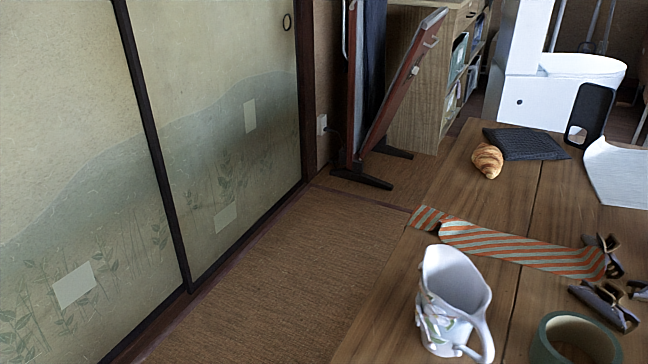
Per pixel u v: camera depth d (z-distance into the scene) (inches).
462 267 22.55
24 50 37.20
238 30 59.23
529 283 27.04
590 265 27.82
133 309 55.98
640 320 24.54
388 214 79.01
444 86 87.95
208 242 64.51
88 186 45.86
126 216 51.36
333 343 56.27
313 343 56.34
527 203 34.04
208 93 56.88
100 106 44.90
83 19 41.14
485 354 18.70
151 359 54.89
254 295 63.40
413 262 28.78
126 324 55.51
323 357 54.58
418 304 22.78
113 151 47.60
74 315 48.13
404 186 86.59
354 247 71.70
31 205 40.92
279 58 69.75
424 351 23.12
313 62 78.13
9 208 39.19
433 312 20.90
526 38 88.80
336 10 82.31
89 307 49.70
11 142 38.02
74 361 49.61
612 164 38.43
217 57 56.78
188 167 56.82
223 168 63.51
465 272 22.52
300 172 85.90
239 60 60.93
